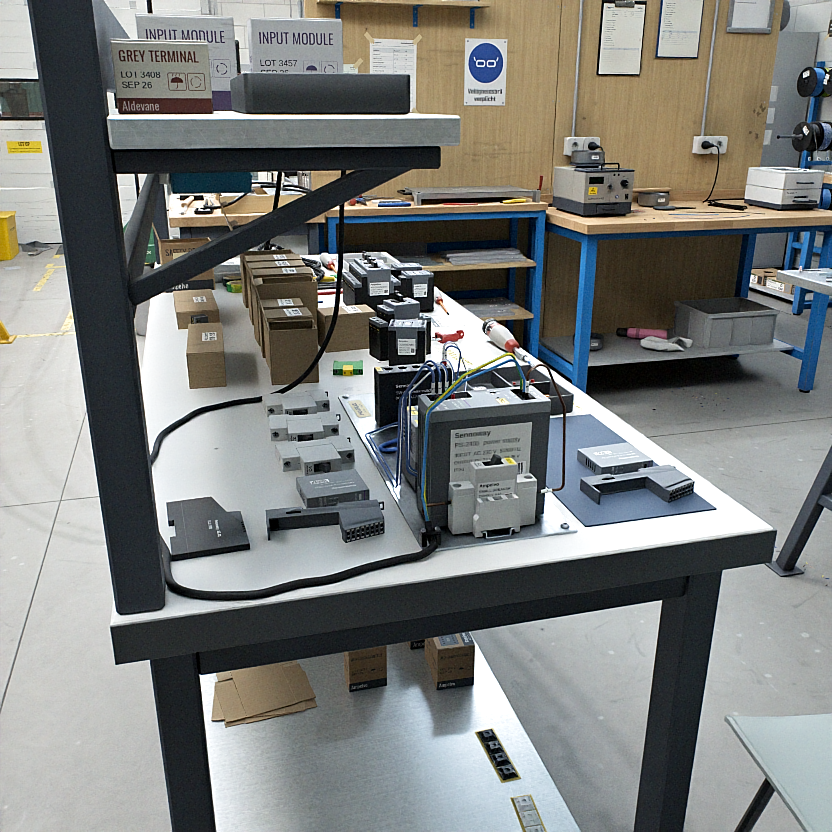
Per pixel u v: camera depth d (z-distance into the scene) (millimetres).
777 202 3816
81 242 596
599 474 962
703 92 4065
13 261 7262
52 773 1726
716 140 4120
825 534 2697
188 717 773
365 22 3551
